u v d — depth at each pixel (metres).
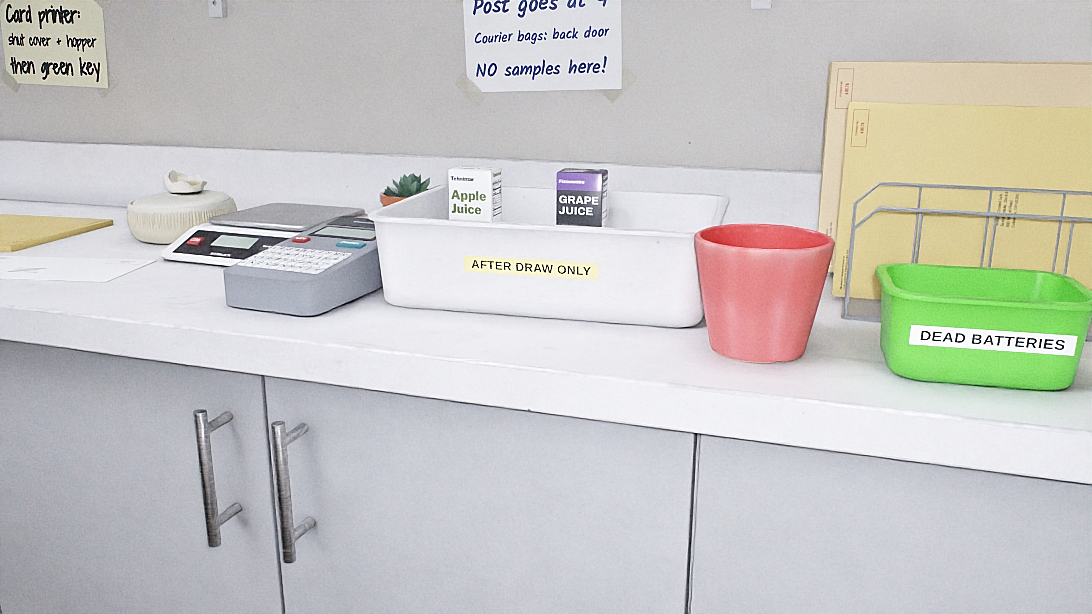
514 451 0.756
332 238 0.945
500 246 0.817
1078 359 0.644
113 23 1.381
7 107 1.493
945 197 0.840
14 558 1.004
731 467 0.696
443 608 0.822
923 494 0.653
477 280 0.833
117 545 0.943
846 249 0.881
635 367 0.703
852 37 1.050
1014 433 0.598
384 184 1.268
